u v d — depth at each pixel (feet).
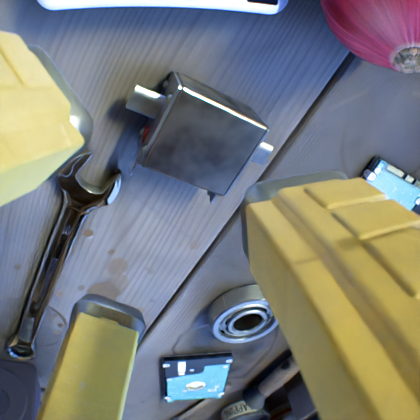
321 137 0.683
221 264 0.853
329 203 0.169
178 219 0.743
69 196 0.627
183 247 0.795
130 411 1.312
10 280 0.758
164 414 1.384
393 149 0.735
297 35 0.545
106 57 0.513
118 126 0.591
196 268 0.857
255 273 0.197
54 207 0.664
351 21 0.395
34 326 0.829
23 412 0.839
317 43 0.559
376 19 0.365
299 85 0.605
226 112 0.513
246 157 0.569
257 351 1.162
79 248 0.740
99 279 0.808
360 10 0.370
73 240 0.695
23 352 0.917
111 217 0.707
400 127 0.701
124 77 0.540
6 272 0.741
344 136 0.691
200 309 0.949
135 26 0.492
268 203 0.188
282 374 1.179
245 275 0.896
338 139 0.693
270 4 0.439
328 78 0.606
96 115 0.570
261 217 0.175
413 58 0.387
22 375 0.932
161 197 0.701
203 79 0.569
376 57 0.427
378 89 0.634
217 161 0.564
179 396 1.225
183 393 1.212
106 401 0.190
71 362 0.198
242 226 0.208
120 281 0.825
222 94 0.571
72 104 0.171
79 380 0.192
